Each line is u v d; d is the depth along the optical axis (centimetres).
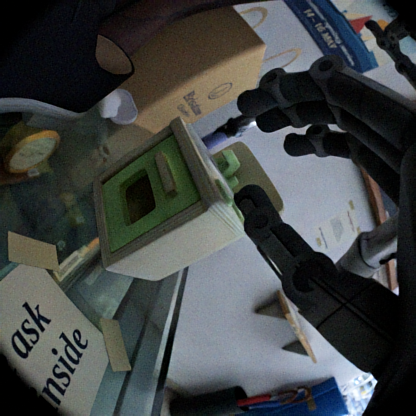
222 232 16.6
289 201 88.6
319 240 92.7
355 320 6.0
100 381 8.3
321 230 91.6
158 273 18.5
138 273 17.0
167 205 14.6
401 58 16.7
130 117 29.6
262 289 98.9
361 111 6.2
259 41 32.9
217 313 102.4
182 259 17.9
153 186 15.6
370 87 5.7
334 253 94.6
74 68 10.4
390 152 6.8
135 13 23.1
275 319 103.8
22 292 7.4
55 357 7.0
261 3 67.7
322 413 87.5
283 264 9.4
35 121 12.5
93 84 13.4
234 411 94.3
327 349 112.4
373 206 85.3
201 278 97.3
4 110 8.7
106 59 17.3
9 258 7.6
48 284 9.3
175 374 117.1
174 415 100.9
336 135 11.4
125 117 29.3
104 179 18.0
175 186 14.6
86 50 9.9
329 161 84.5
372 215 90.1
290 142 13.5
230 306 101.3
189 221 13.5
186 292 99.3
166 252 15.7
